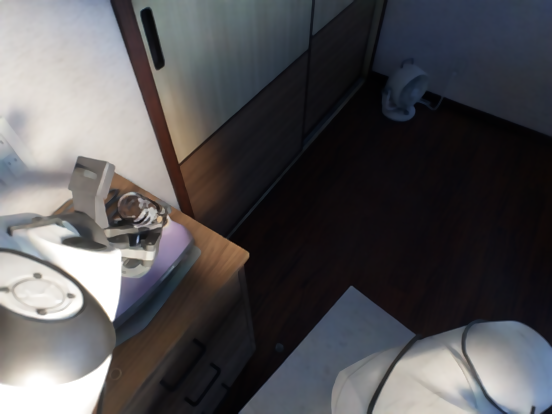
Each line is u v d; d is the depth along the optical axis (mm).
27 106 668
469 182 1928
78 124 776
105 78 781
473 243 1710
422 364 372
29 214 304
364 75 2422
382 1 2035
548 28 1725
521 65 1897
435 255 1672
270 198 1855
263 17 1174
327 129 2154
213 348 886
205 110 1144
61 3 636
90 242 299
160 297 696
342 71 2113
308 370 732
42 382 175
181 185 1183
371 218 1789
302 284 1586
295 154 1979
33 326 181
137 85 863
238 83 1228
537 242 1716
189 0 888
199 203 1369
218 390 1120
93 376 201
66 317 199
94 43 723
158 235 427
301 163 1995
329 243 1705
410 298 1551
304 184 1910
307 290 1570
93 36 714
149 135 974
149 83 876
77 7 662
